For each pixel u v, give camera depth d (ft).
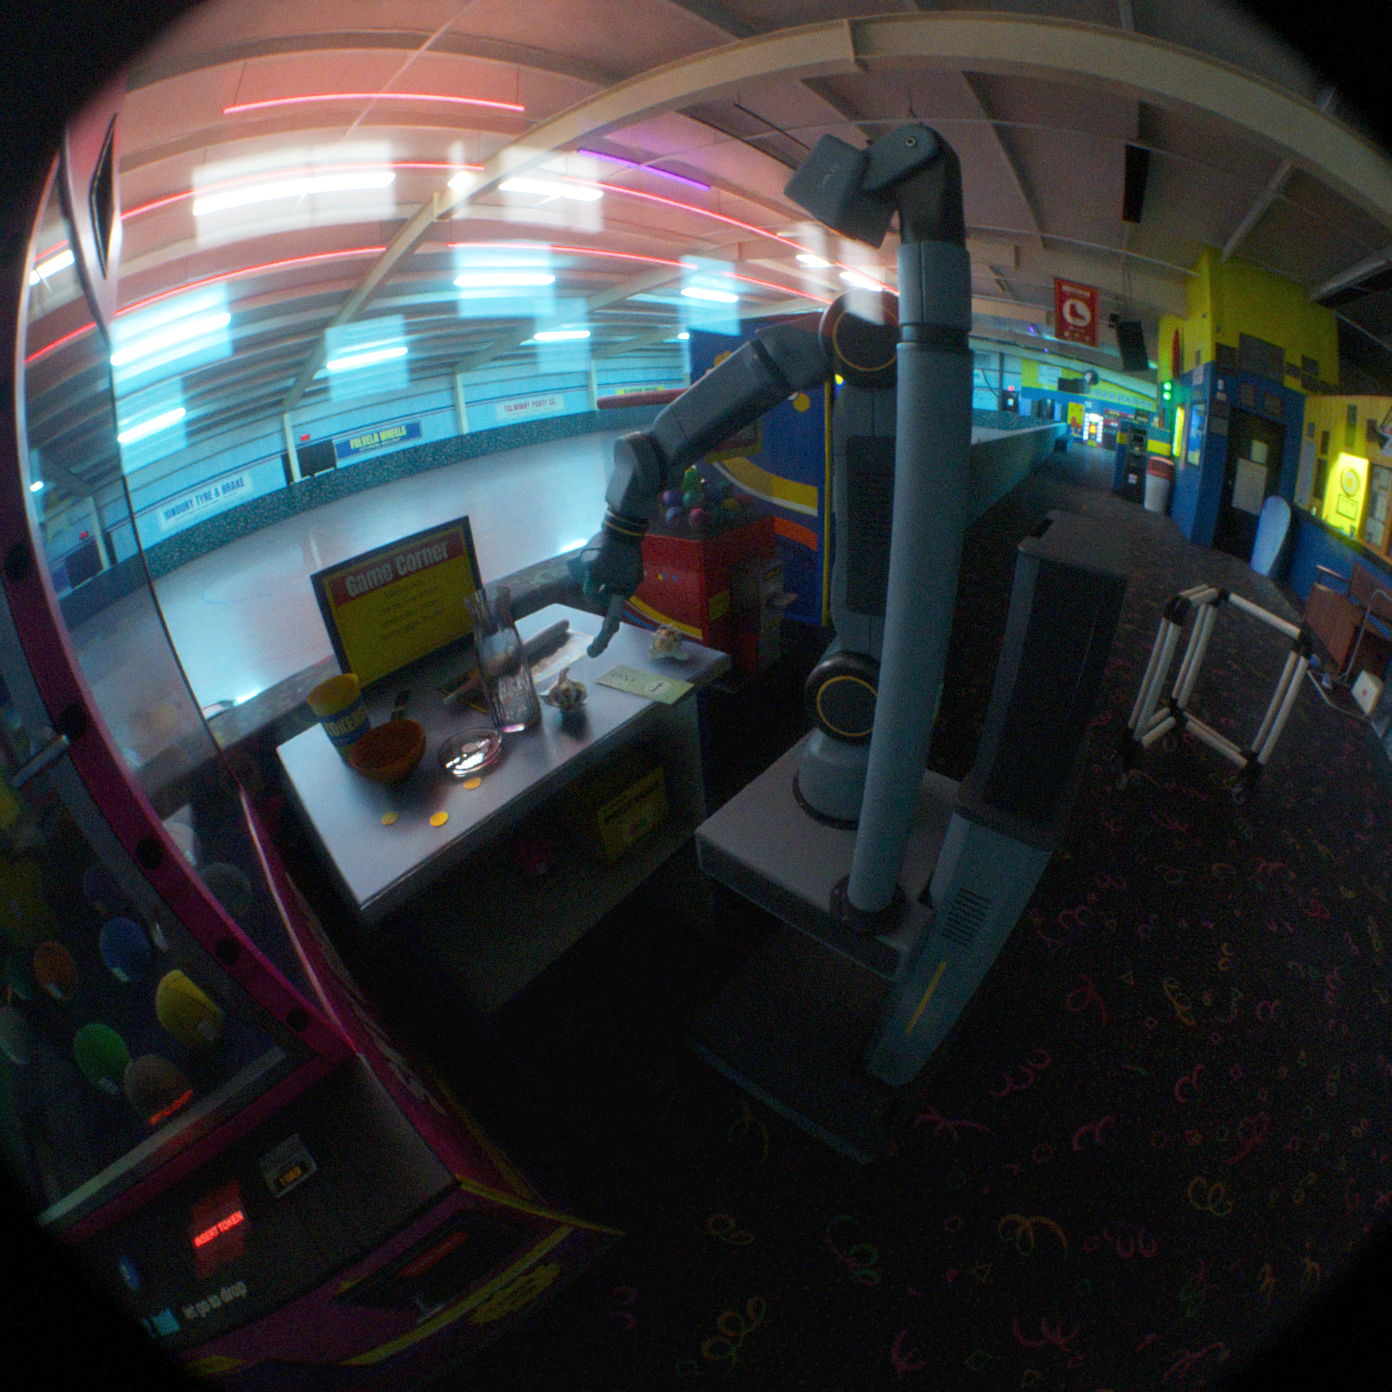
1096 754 6.487
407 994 4.035
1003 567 13.328
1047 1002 3.678
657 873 3.531
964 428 0.979
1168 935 3.887
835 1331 1.640
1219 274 10.610
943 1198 2.433
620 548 2.166
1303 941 3.090
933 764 6.658
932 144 0.630
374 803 2.087
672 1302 1.921
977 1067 3.319
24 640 0.368
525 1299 1.523
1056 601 1.182
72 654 0.502
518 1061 2.725
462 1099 2.344
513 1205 1.211
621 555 2.179
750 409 1.753
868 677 1.911
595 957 4.548
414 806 2.076
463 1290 1.048
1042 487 25.808
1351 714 6.156
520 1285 1.432
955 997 1.973
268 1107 0.914
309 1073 1.059
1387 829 3.610
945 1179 2.563
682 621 3.797
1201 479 15.966
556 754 2.373
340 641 2.668
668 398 2.981
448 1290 0.979
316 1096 1.040
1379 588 6.677
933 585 1.157
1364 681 6.365
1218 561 15.389
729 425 1.824
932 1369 1.186
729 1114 3.252
